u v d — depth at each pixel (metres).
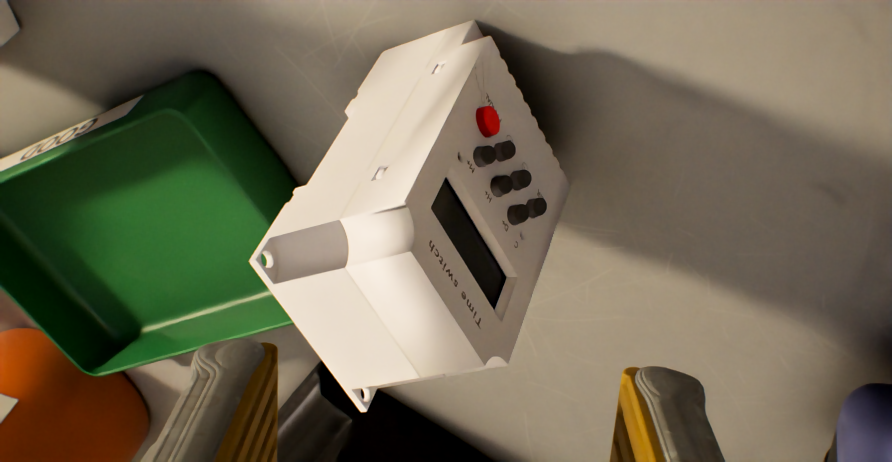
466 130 0.287
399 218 0.258
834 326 0.362
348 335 0.277
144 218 0.413
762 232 0.346
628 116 0.332
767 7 0.299
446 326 0.266
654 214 0.353
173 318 0.444
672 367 0.393
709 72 0.316
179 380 0.478
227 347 0.186
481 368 0.284
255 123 0.374
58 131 0.402
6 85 0.394
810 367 0.376
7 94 0.397
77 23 0.367
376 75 0.327
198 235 0.411
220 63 0.362
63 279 0.448
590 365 0.404
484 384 0.426
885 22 0.292
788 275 0.354
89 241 0.429
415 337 0.271
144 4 0.355
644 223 0.356
